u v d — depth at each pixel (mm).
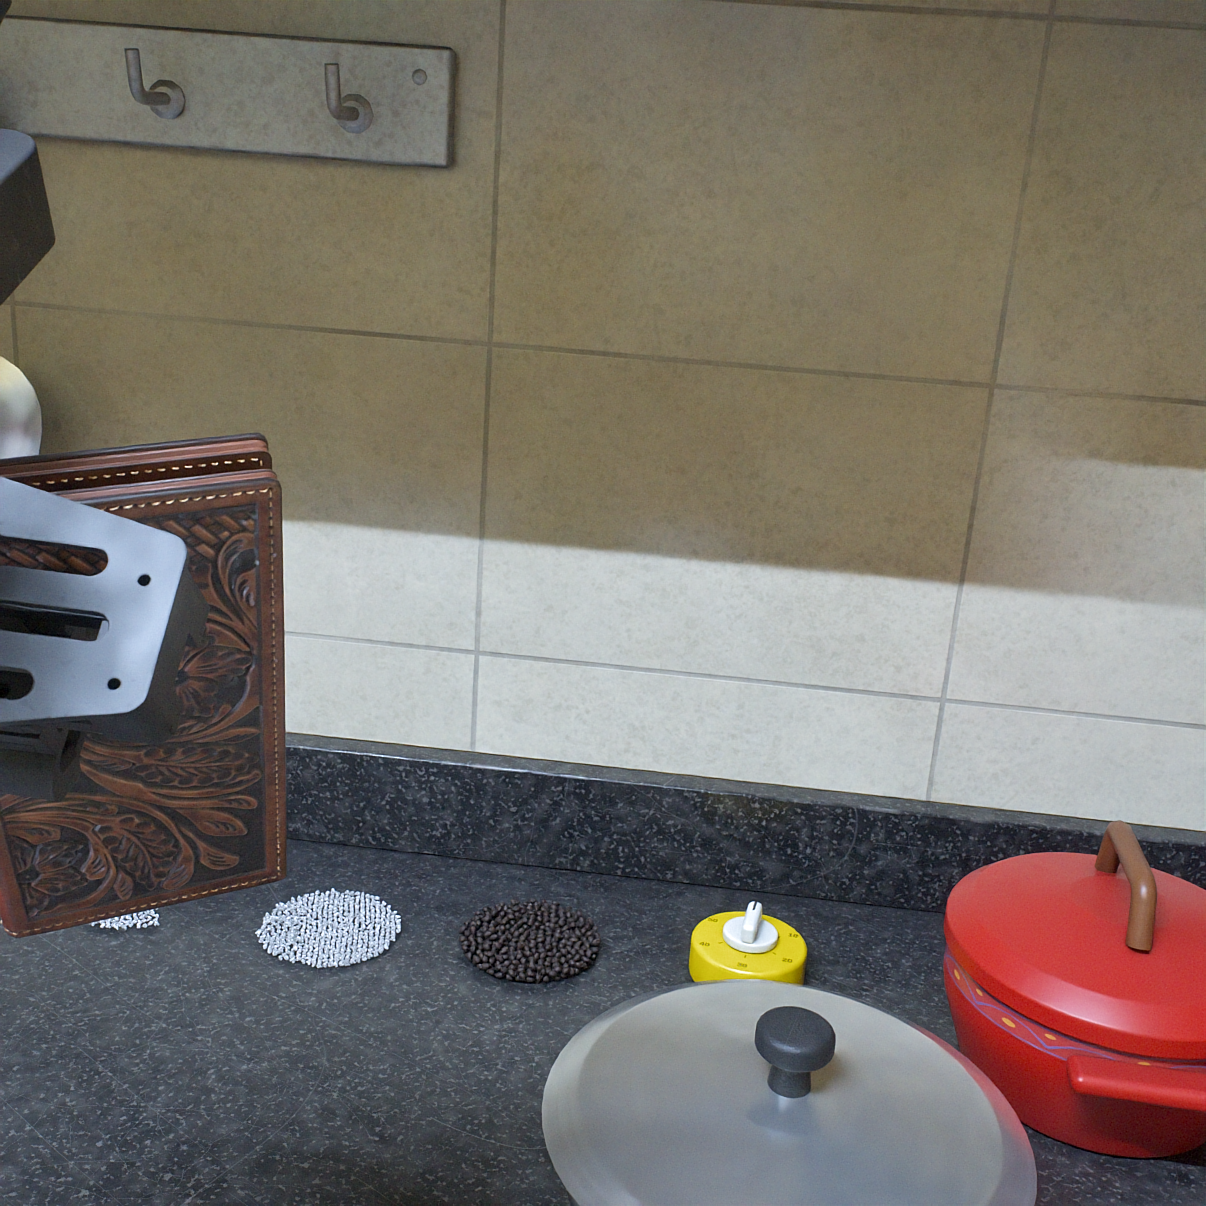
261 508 369
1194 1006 662
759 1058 580
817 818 898
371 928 842
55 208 850
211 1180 641
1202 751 879
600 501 870
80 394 885
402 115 796
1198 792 887
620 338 838
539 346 845
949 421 833
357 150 805
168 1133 668
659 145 802
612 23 785
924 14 767
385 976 802
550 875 923
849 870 907
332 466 882
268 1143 666
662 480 862
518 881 913
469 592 898
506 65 798
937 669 881
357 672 923
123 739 317
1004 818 891
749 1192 513
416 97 793
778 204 805
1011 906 729
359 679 925
